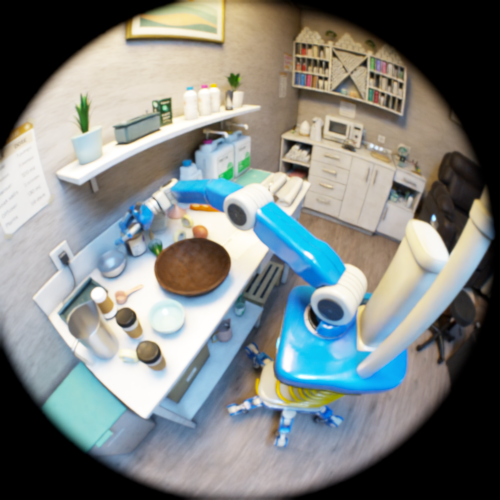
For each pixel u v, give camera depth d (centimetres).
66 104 44.8
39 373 57.3
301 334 57.1
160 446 93.6
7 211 39.8
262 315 171.4
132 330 56.2
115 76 55.0
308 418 110.6
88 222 73.7
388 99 171.9
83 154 50.8
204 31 73.3
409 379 117.0
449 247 128.5
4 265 42.2
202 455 92.1
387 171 185.0
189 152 112.5
